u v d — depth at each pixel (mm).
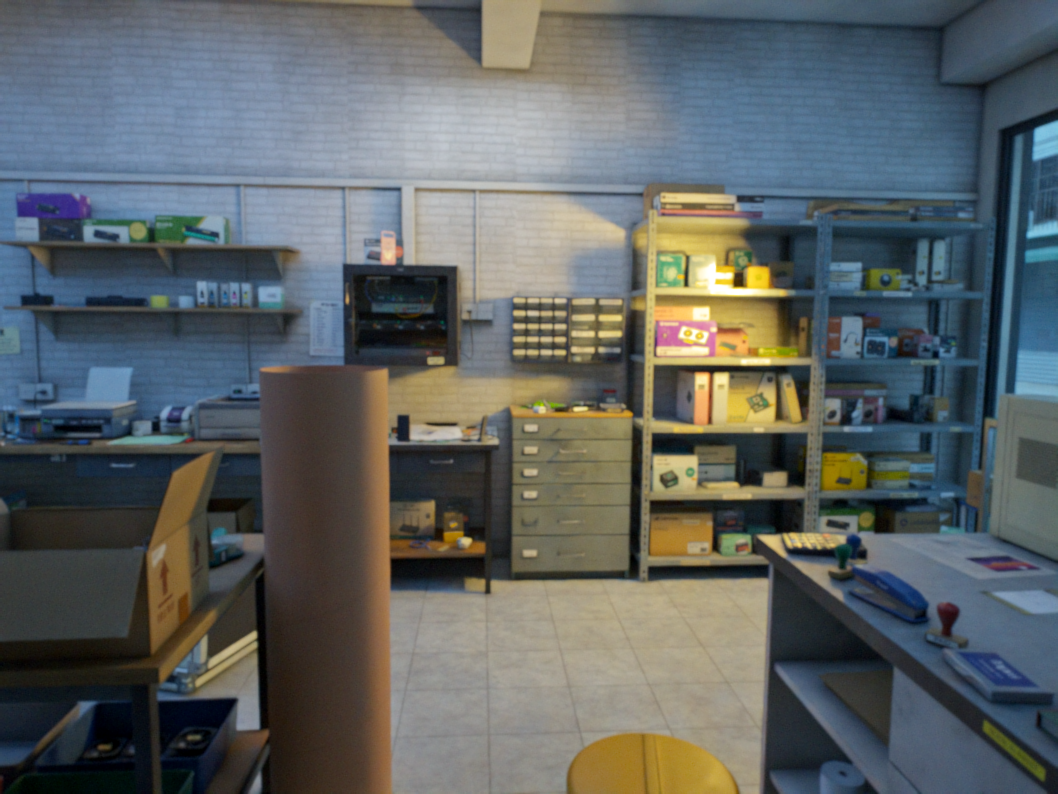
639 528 4053
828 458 3799
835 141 4041
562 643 3029
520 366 4043
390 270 3498
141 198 3815
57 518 1529
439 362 3558
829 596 1191
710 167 4007
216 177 3810
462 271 3969
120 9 3716
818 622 1504
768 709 1515
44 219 3651
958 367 4223
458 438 3614
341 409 1689
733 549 3811
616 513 3741
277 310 3678
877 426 3757
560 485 3706
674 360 3647
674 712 2498
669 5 3772
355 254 3920
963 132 4087
